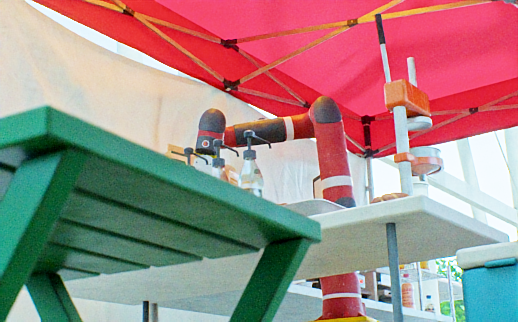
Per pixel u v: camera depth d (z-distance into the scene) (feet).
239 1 13.876
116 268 2.403
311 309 11.909
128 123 12.206
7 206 1.411
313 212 7.275
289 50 15.485
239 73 14.806
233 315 2.132
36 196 1.383
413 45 16.515
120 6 12.325
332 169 9.297
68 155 1.385
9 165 1.503
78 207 1.753
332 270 8.852
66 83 11.320
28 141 1.358
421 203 6.573
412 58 8.283
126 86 12.256
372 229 7.086
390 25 16.064
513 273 6.120
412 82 8.205
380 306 12.237
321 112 9.543
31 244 1.397
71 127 1.389
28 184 1.400
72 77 11.347
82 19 11.770
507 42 15.906
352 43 15.956
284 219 2.013
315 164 16.341
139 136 12.392
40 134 1.343
